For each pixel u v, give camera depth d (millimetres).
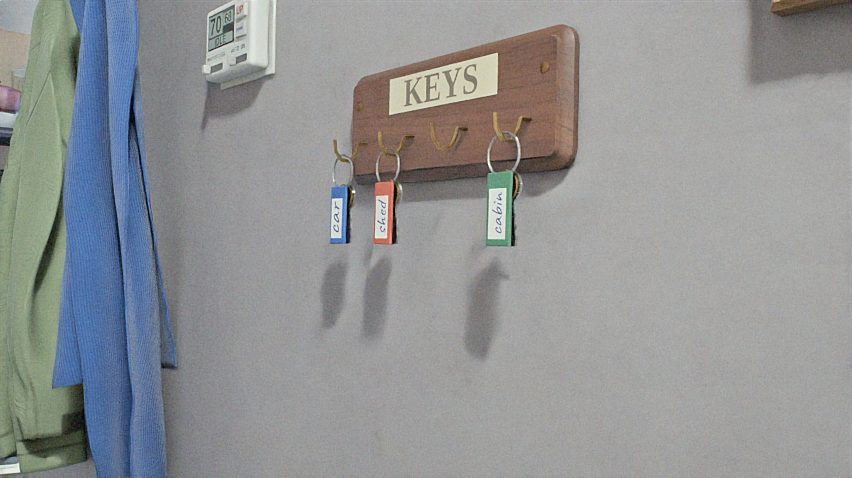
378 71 705
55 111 1189
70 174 1004
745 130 436
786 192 417
